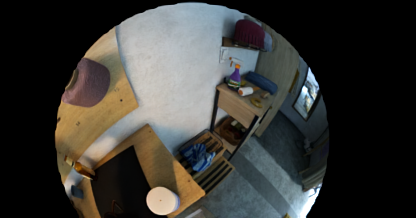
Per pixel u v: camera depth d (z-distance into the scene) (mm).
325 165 316
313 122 1003
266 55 605
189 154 804
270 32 303
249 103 552
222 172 962
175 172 368
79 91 70
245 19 170
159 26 184
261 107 529
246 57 612
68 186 201
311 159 1020
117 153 409
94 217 211
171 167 379
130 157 395
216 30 304
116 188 319
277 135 1440
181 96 532
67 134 159
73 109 151
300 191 836
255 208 903
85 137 247
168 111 545
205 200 1024
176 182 349
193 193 327
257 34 216
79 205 208
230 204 976
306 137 1333
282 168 1127
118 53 170
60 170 128
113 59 173
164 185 343
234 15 206
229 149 1015
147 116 470
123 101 307
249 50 559
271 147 1327
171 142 765
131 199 303
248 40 275
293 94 738
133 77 295
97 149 349
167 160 393
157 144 431
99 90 145
